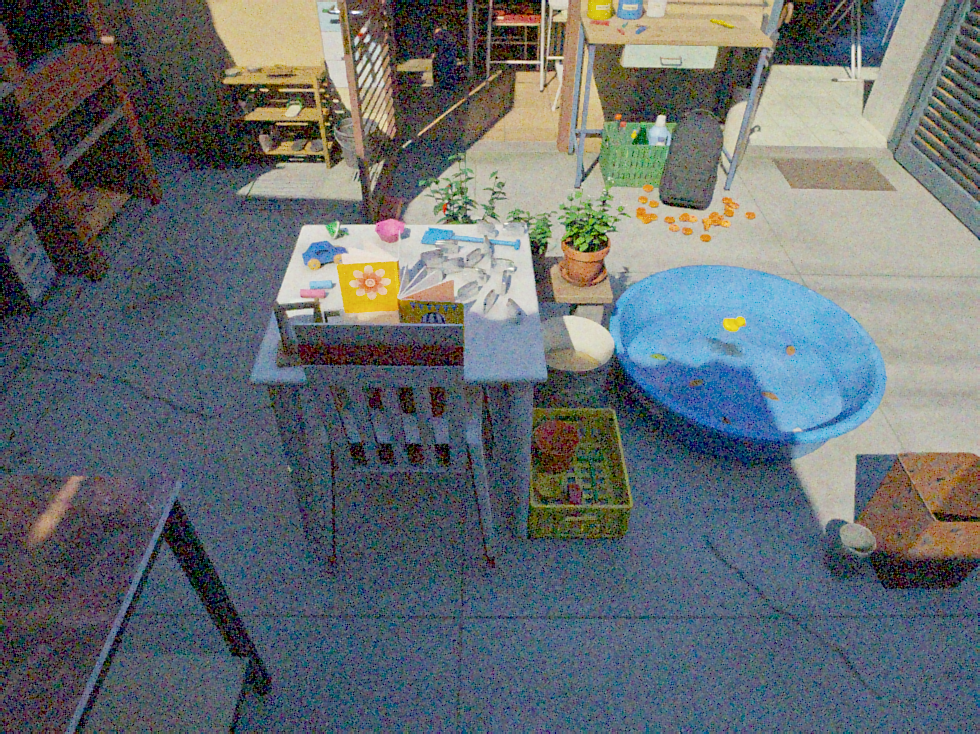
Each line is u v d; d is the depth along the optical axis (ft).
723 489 7.130
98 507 3.589
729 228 11.188
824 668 5.708
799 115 14.941
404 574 6.333
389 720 5.357
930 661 5.751
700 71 12.239
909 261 10.517
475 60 16.821
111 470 7.204
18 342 8.540
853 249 10.757
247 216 11.271
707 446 7.348
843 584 6.304
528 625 5.973
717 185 12.336
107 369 8.401
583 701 5.490
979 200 11.087
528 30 19.453
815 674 5.669
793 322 8.872
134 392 8.102
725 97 12.568
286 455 5.711
